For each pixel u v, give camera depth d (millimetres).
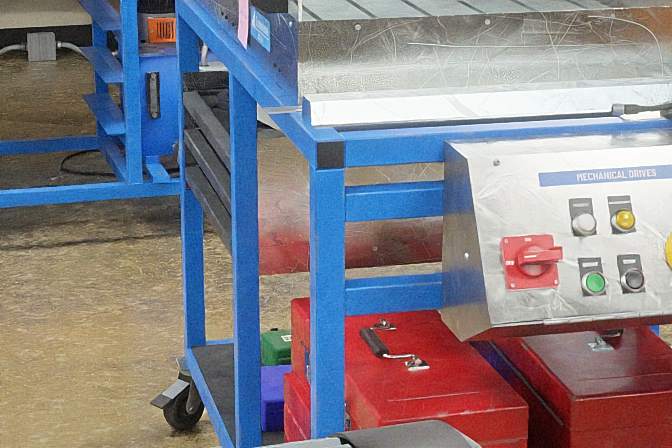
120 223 4867
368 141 2150
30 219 4906
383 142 2155
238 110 2713
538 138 2180
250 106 2716
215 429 3130
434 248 2898
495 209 2070
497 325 2037
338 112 2212
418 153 2170
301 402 2701
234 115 2714
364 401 2389
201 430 3470
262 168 2789
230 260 4541
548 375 2487
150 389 3679
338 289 2196
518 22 2350
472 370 2491
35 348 3915
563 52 2377
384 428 794
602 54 2392
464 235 2114
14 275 4420
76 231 4793
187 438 3432
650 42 2403
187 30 3259
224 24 2848
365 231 2860
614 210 2099
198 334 3435
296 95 2316
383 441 772
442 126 2204
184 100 3260
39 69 6949
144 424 3499
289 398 2784
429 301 2230
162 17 4775
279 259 2839
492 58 2356
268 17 2472
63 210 4994
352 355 2549
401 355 2520
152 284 4351
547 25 2361
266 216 2813
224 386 3234
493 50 2353
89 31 7362
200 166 3115
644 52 2405
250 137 2730
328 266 2184
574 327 2135
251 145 2734
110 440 3423
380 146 2156
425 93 2254
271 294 4277
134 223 4867
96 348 3915
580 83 2314
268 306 4191
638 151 2127
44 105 6317
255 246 2782
